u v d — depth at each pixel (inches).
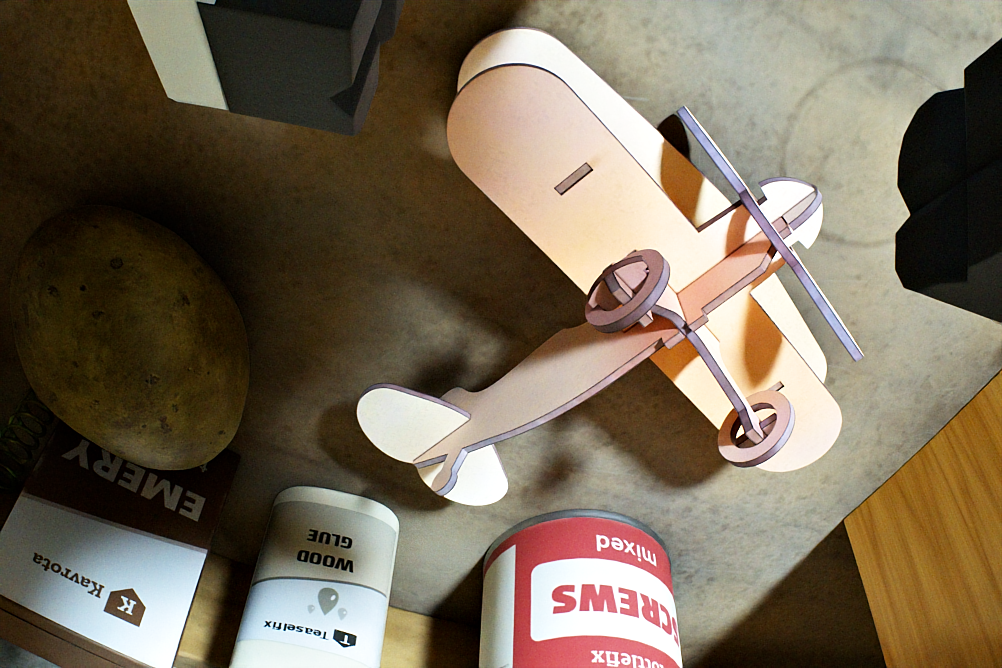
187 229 11.11
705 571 14.95
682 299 9.71
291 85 2.08
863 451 13.18
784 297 11.24
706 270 9.70
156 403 9.47
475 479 12.06
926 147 2.55
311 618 11.67
